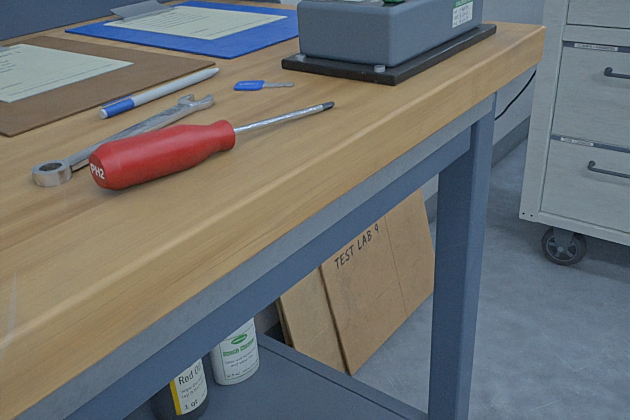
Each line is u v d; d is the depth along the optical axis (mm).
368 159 463
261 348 1209
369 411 1051
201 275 349
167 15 872
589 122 1578
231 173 396
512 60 646
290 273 484
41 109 528
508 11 2194
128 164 366
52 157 438
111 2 918
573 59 1537
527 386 1429
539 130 1650
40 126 497
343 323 1455
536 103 1624
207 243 346
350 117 475
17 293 291
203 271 349
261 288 458
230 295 396
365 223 559
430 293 1757
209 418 1059
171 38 743
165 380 401
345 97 518
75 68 639
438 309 871
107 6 914
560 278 1791
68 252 321
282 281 478
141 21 844
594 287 1744
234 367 1105
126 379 373
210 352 1095
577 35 1500
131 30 800
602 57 1494
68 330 286
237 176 392
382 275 1570
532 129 1661
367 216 559
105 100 540
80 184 395
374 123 461
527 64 686
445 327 877
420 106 508
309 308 1385
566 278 1789
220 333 433
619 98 1509
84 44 743
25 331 269
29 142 468
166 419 1036
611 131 1554
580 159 1633
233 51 668
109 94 555
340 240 532
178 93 556
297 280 494
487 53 612
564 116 1611
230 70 613
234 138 421
